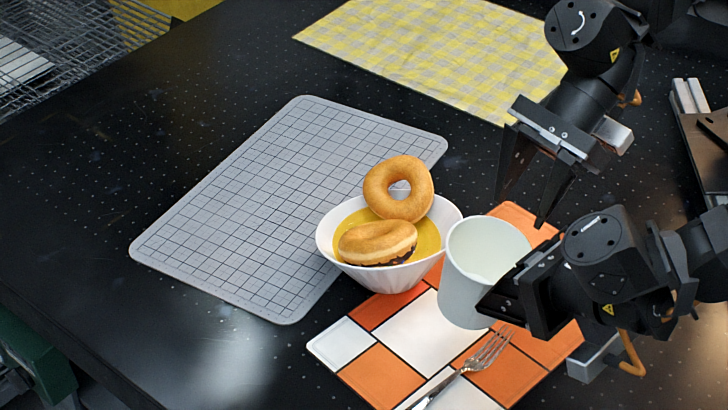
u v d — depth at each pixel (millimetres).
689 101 1438
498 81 1577
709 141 1351
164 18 2738
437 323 1173
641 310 818
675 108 1473
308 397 1099
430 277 1235
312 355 1145
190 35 1747
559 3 890
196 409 1094
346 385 1108
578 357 895
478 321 1016
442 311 1037
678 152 1410
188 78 1635
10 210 1387
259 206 1362
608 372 1104
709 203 1298
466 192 1365
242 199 1375
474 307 994
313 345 1156
